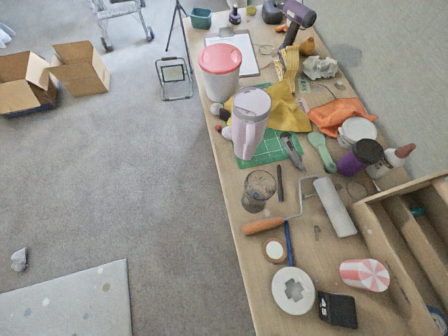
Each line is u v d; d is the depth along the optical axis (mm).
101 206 1528
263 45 1032
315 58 962
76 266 1366
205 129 1773
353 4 871
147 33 2181
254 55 1005
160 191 1559
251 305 590
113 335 1195
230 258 1352
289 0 824
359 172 697
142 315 1242
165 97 1937
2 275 1360
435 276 564
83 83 1859
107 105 1923
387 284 514
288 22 880
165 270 1337
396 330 555
